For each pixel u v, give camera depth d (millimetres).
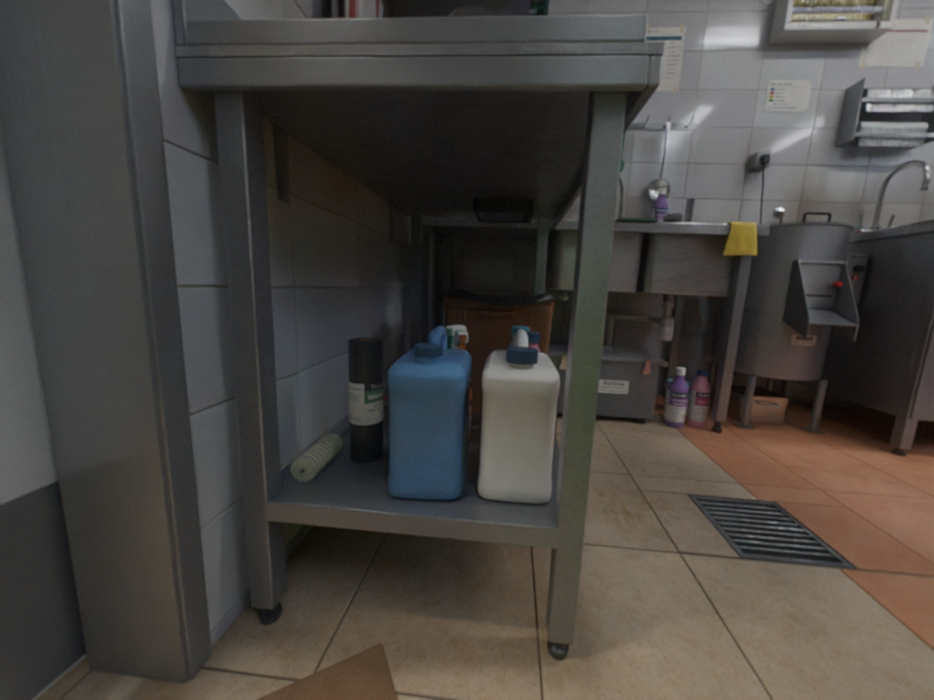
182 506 479
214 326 524
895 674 559
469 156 736
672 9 1768
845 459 1318
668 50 1796
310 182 746
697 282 1466
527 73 411
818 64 1754
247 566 620
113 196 401
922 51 1709
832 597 700
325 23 420
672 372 1980
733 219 1895
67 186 404
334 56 427
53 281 424
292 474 608
